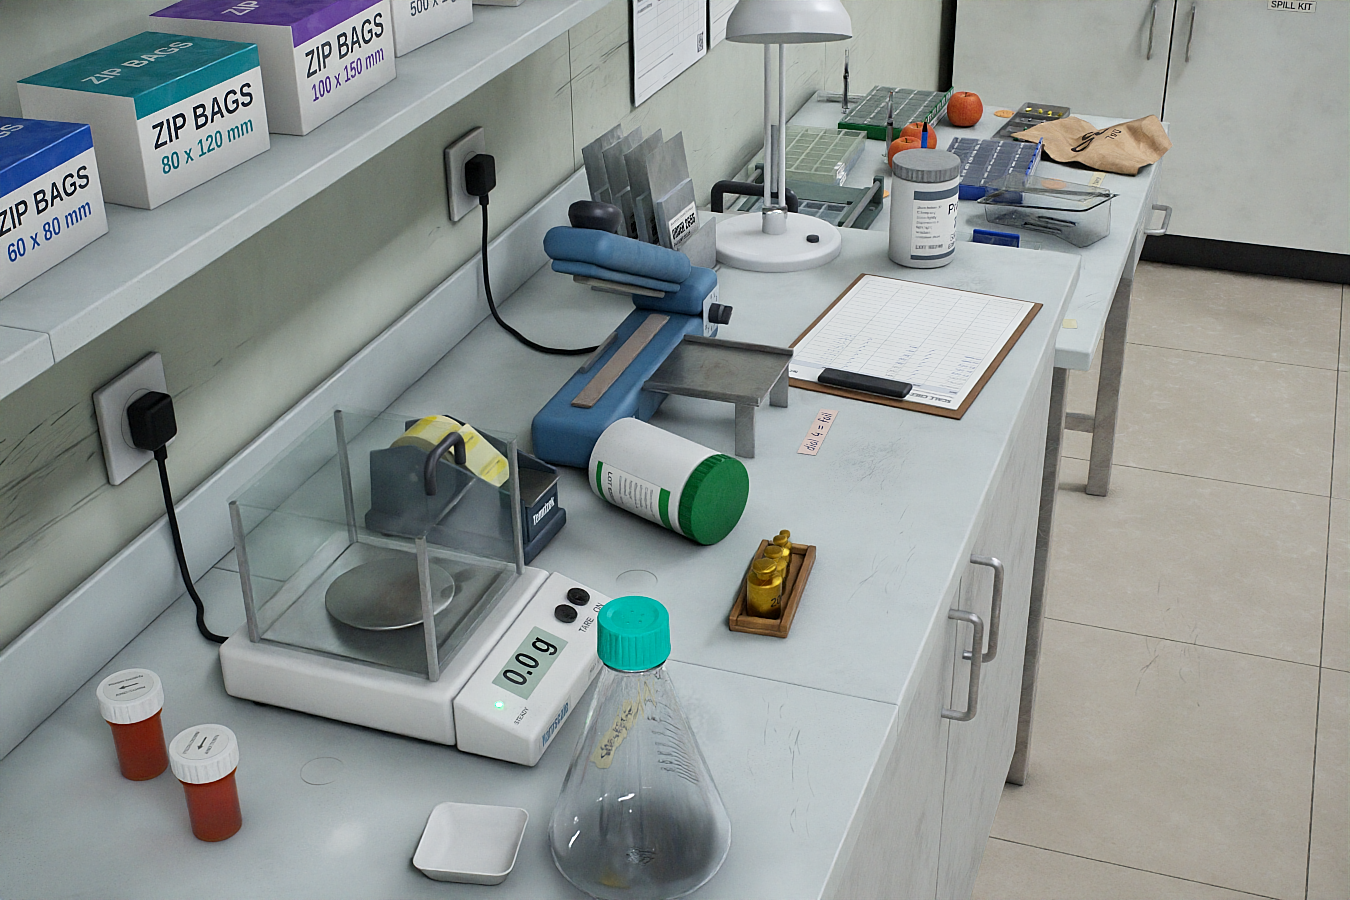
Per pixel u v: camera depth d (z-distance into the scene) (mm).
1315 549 3242
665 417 1799
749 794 1272
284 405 1650
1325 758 2703
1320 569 3181
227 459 1570
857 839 1395
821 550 1567
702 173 2733
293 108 1227
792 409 1811
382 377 1803
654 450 1571
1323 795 2626
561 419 1675
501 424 1790
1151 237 4448
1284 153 4170
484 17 1518
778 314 2023
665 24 2452
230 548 1575
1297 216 4228
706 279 1891
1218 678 2891
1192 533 3298
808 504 1639
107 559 1423
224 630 1467
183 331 1476
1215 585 3139
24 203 993
